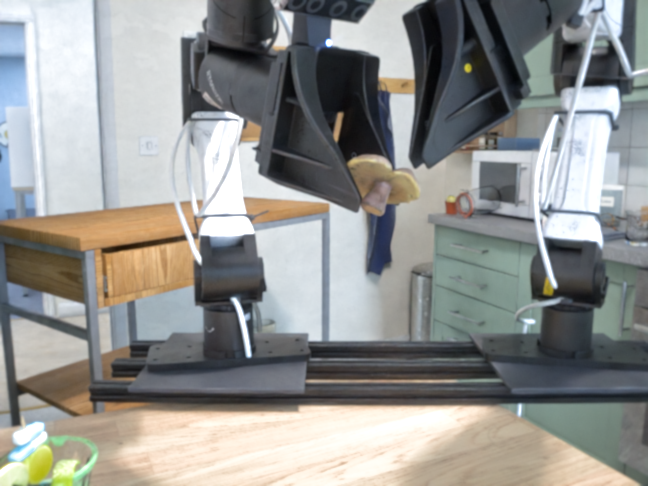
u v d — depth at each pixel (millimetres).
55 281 1572
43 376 1851
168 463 541
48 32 3823
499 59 435
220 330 706
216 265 673
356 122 469
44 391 1737
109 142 2587
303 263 3096
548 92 2253
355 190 412
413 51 459
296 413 646
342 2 438
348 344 809
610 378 671
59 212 4023
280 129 433
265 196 2950
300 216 2107
